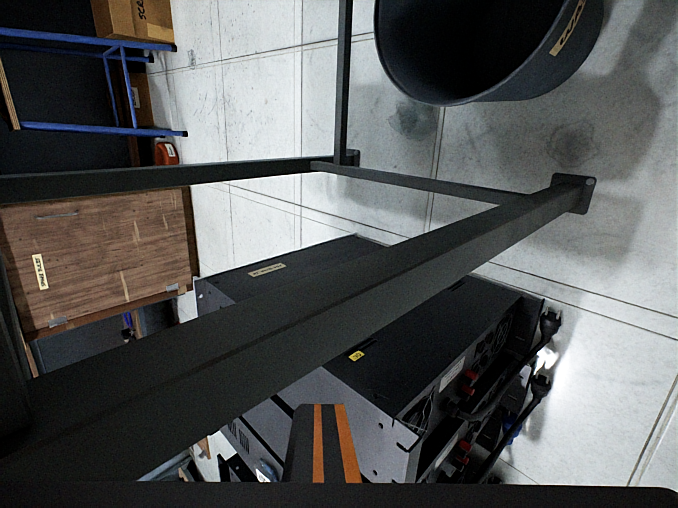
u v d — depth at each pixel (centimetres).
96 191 55.7
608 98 56.8
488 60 67.8
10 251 134.4
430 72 59.0
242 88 129.9
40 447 10.0
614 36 54.7
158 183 62.2
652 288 58.2
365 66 88.9
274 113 119.5
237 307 17.5
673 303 56.7
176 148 185.5
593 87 57.8
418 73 56.4
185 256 186.7
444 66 62.6
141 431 12.1
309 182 114.4
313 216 116.7
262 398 16.1
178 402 12.9
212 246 179.6
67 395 11.6
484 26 67.0
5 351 9.4
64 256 147.3
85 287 156.1
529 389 76.9
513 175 69.6
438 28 60.7
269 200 133.2
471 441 69.0
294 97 110.8
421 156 83.4
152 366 13.1
